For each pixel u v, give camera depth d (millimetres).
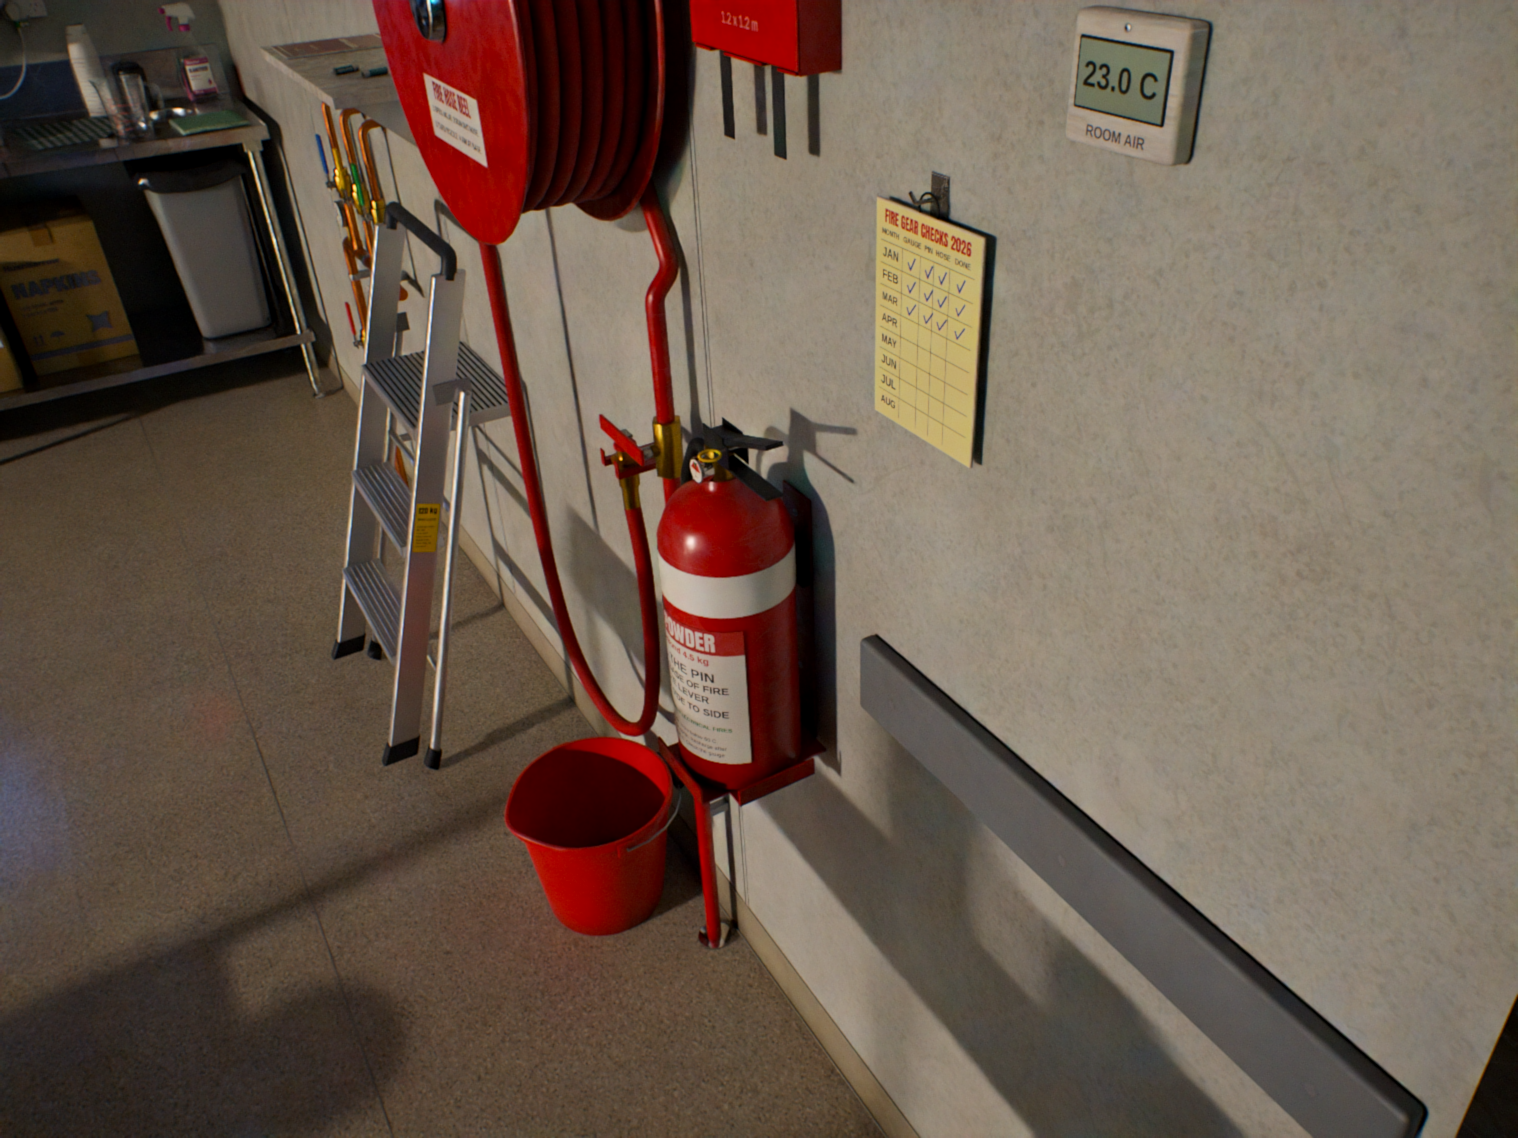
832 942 1788
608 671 2402
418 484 2271
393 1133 1873
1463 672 735
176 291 4327
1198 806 982
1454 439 694
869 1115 1860
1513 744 722
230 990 2112
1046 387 984
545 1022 2025
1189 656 936
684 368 1611
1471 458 689
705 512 1338
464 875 2306
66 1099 1955
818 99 1143
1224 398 828
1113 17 788
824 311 1252
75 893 2319
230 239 3895
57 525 3512
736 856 2057
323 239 3684
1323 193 718
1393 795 809
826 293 1237
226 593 3171
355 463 2609
